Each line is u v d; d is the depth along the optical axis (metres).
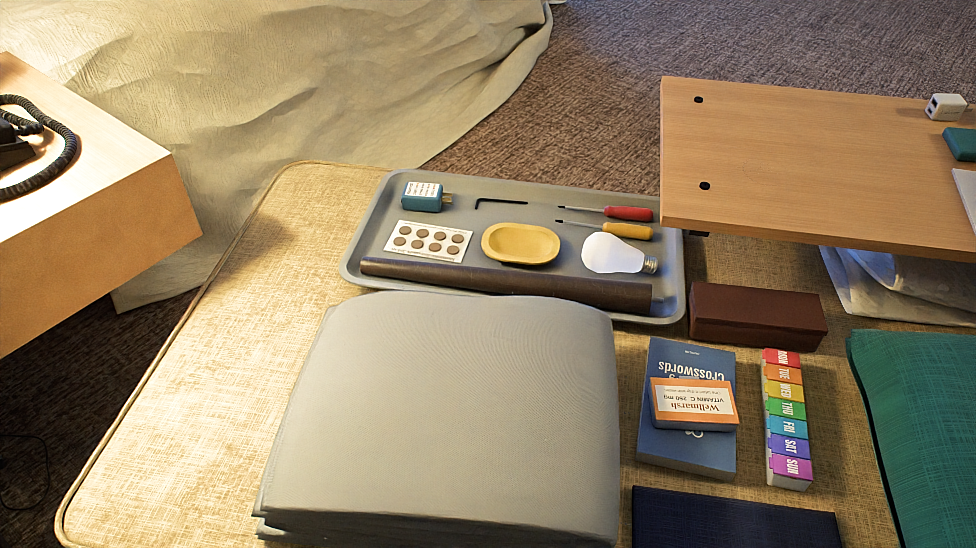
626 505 0.756
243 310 0.963
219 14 1.440
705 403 0.798
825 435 0.819
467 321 0.810
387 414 0.719
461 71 2.272
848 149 0.977
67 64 1.251
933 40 2.588
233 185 1.624
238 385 0.869
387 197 1.118
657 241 1.055
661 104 1.072
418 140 2.080
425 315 0.819
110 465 0.794
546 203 1.122
